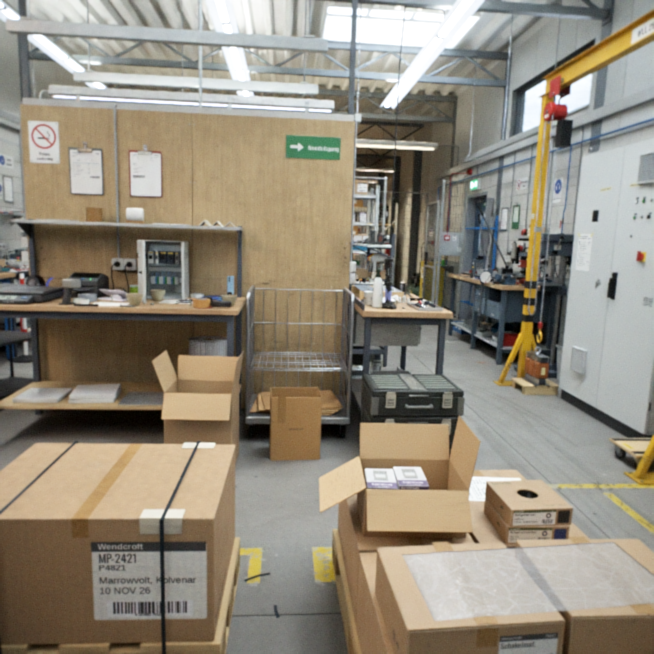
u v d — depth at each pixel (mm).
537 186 5099
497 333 6643
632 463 3538
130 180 3945
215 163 3986
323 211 4102
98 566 1611
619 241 4101
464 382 5437
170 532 1603
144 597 1635
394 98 7909
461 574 1385
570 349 4773
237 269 4066
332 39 7491
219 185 4013
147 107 3907
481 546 1517
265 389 4284
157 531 1600
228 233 4072
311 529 2610
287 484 3074
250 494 2941
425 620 1214
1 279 5497
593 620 1249
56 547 1593
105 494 1732
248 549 2426
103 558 1608
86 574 1612
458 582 1352
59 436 3671
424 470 2043
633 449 3462
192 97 3983
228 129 3956
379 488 1813
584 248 4579
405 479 1881
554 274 6374
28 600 1614
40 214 3945
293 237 4115
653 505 2970
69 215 3962
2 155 6845
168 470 1923
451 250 9668
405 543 1770
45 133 3858
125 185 3960
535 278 5237
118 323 4112
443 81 7739
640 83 4881
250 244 4098
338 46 7544
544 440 3901
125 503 1680
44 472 1869
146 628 1652
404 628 1210
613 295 4152
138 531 1601
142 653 1653
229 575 2000
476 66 8421
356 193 8792
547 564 1442
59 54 6419
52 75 8252
